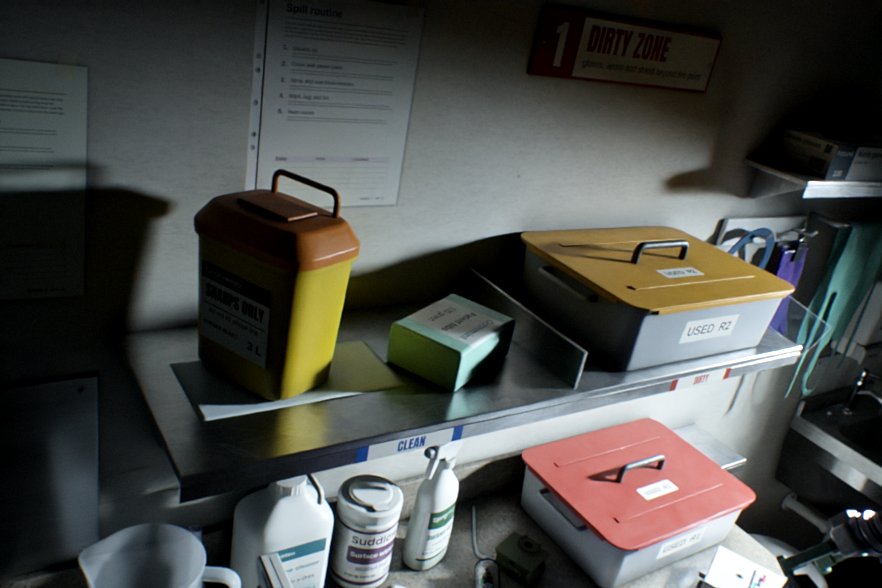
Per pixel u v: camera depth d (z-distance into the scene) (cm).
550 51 117.0
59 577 108.8
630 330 112.0
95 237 92.5
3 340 91.9
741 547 156.5
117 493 110.0
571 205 135.0
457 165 117.5
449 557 138.3
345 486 125.5
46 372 96.5
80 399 100.1
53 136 84.9
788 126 160.1
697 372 122.4
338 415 91.5
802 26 148.2
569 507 139.7
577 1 116.3
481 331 105.2
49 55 81.6
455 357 98.7
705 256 137.1
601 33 120.9
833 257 183.0
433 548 132.6
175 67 89.0
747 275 131.0
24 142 83.6
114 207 92.2
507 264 132.7
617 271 120.9
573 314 121.0
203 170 96.1
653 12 125.7
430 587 130.9
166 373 92.8
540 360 113.8
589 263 121.9
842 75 162.7
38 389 96.4
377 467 137.2
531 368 111.6
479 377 106.3
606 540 132.7
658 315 112.6
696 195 153.3
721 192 157.4
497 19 110.0
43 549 106.9
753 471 226.2
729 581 138.2
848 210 189.2
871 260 189.4
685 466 158.0
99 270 94.5
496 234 128.2
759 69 146.8
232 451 81.7
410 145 111.3
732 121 149.3
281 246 82.6
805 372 196.8
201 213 88.2
